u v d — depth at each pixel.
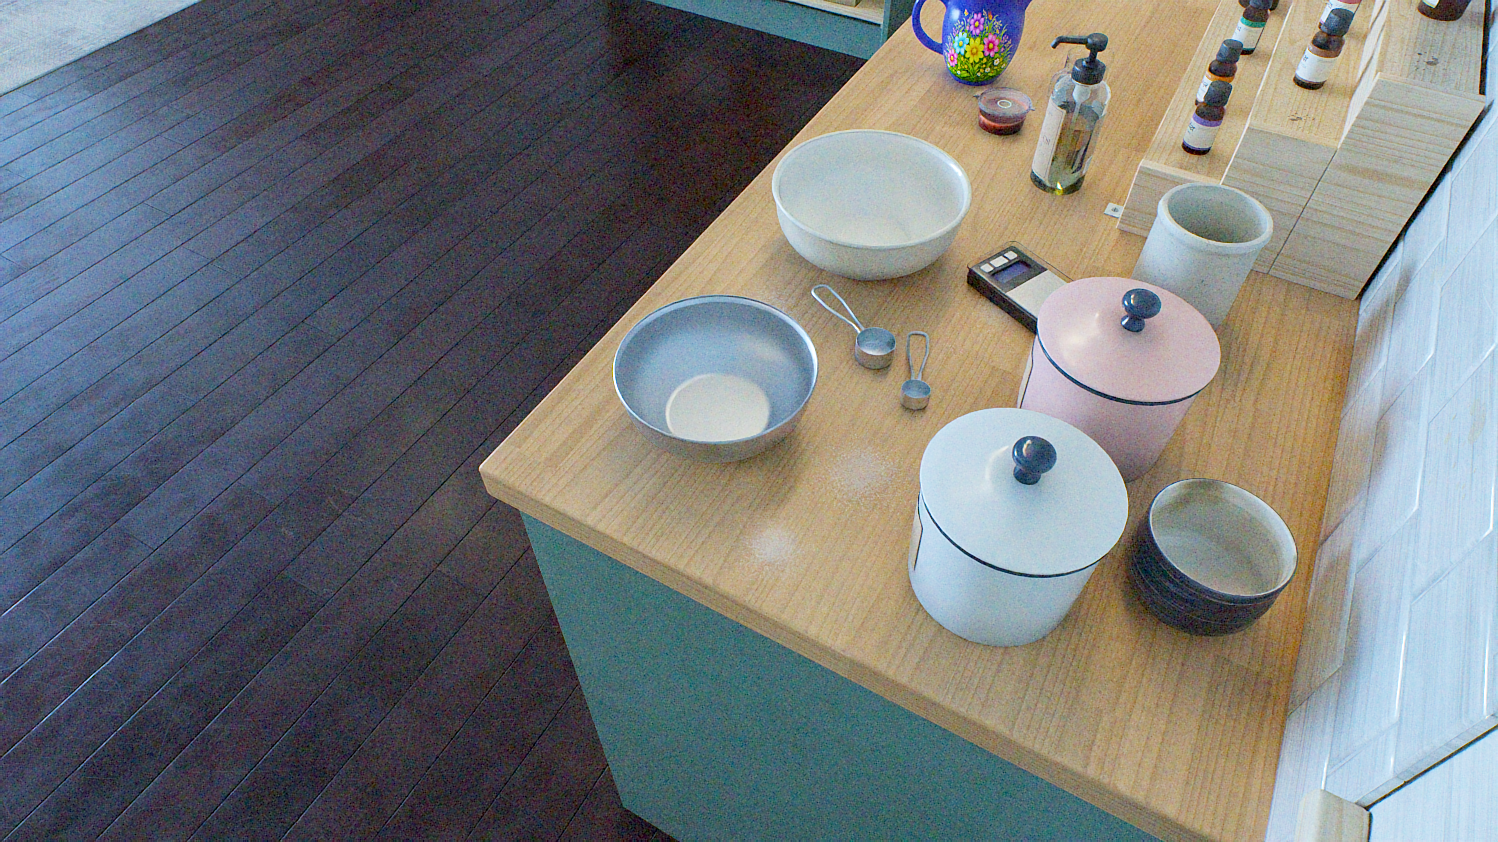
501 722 1.535
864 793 0.858
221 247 2.369
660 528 0.722
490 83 2.914
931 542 0.616
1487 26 0.855
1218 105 0.903
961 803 0.759
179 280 2.283
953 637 0.659
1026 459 0.574
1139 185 0.927
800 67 2.979
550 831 1.420
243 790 1.462
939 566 0.619
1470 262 0.633
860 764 0.813
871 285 0.913
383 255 2.347
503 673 1.593
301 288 2.263
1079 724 0.617
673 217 2.451
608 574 0.808
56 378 2.061
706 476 0.755
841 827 0.962
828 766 0.858
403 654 1.617
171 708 1.552
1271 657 0.649
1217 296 0.811
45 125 2.754
